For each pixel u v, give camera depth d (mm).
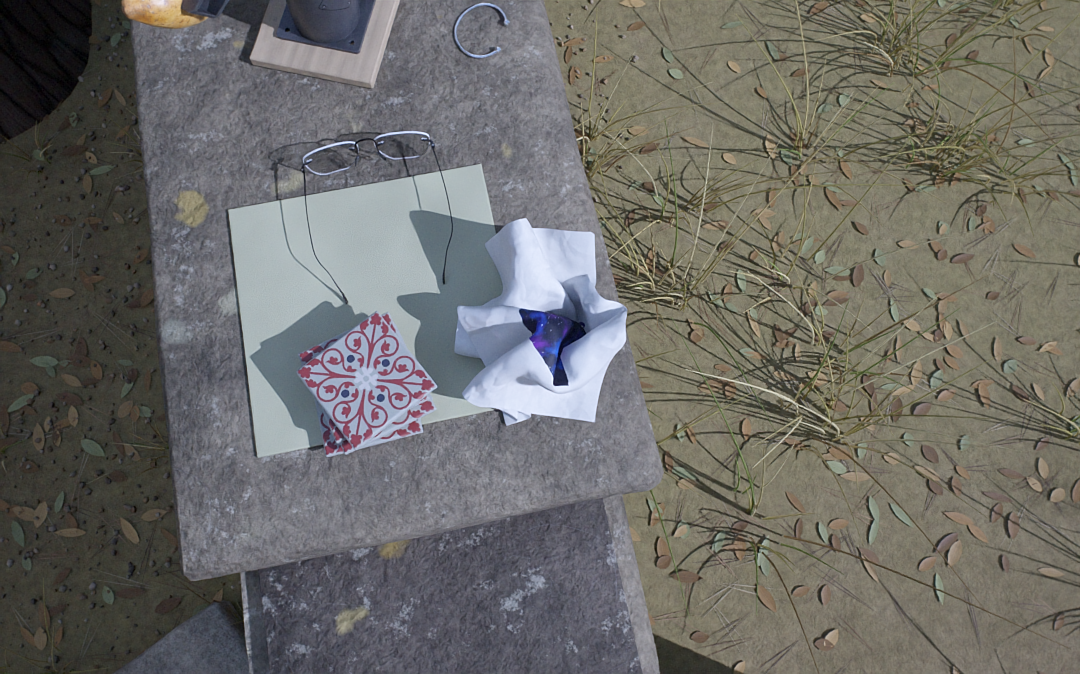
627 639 773
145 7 612
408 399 705
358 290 780
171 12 624
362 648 767
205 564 714
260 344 764
